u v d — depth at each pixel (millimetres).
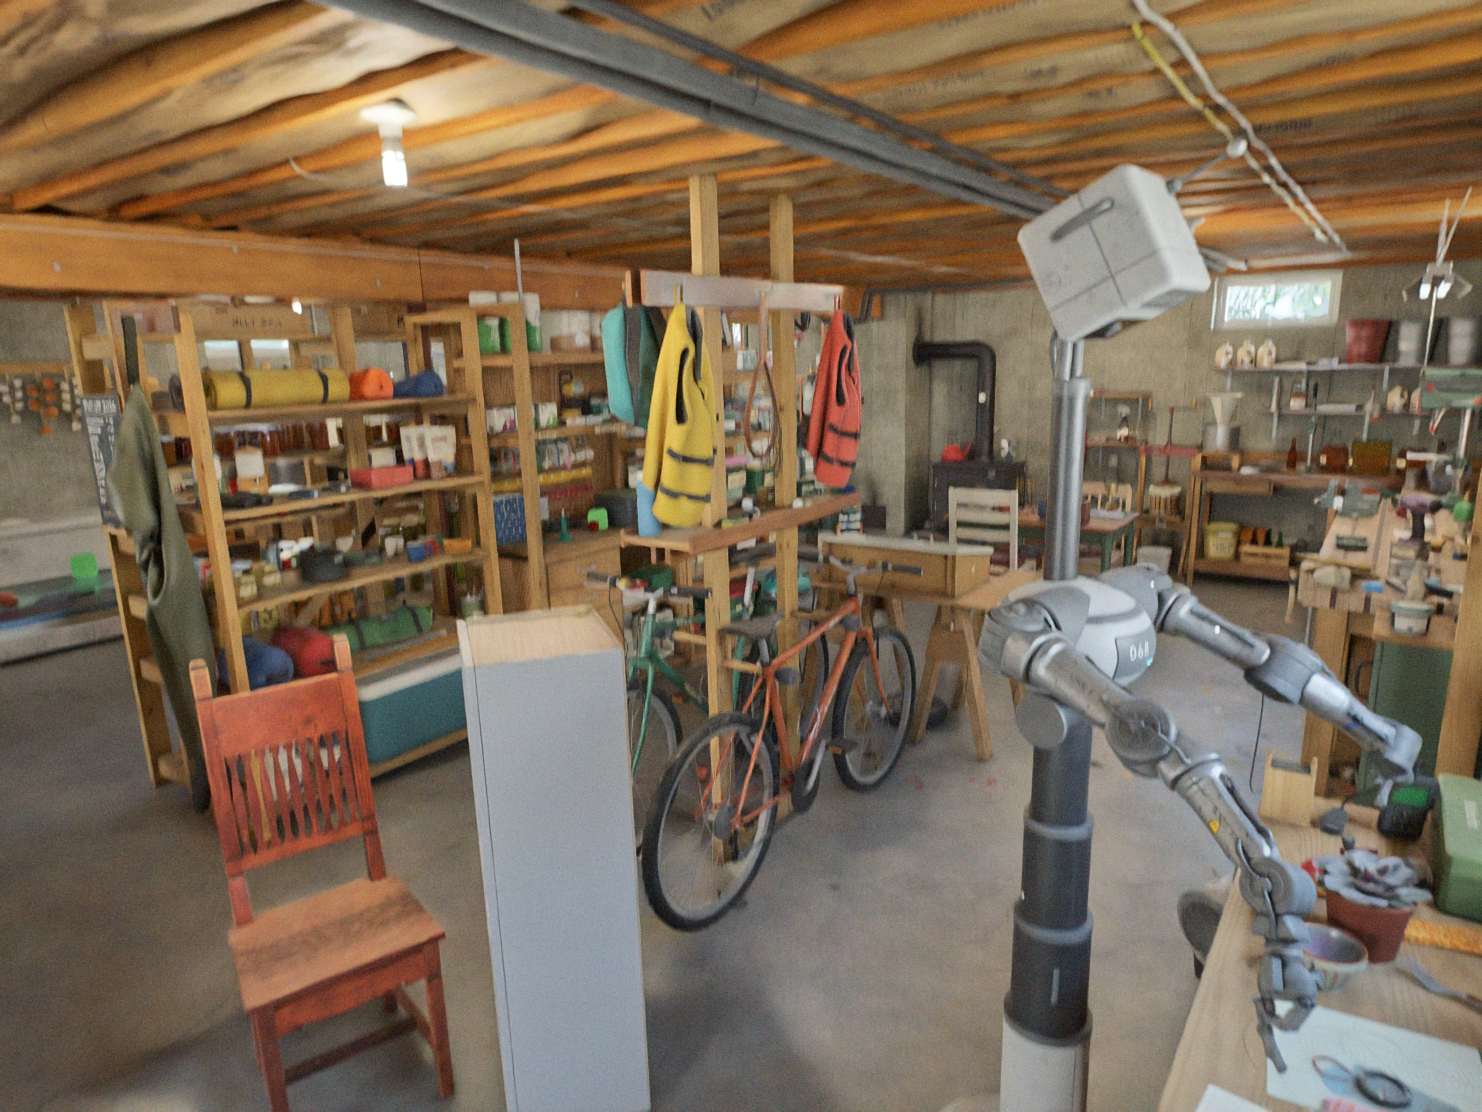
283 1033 2005
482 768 1911
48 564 5830
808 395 8400
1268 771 1734
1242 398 6942
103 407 3524
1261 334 6789
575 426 4737
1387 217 4146
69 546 5912
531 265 4775
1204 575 7152
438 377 3960
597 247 4734
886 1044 2404
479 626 2183
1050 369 7714
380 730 3860
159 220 3548
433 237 3854
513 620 2225
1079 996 1578
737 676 3631
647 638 3156
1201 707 4567
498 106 1919
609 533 4781
